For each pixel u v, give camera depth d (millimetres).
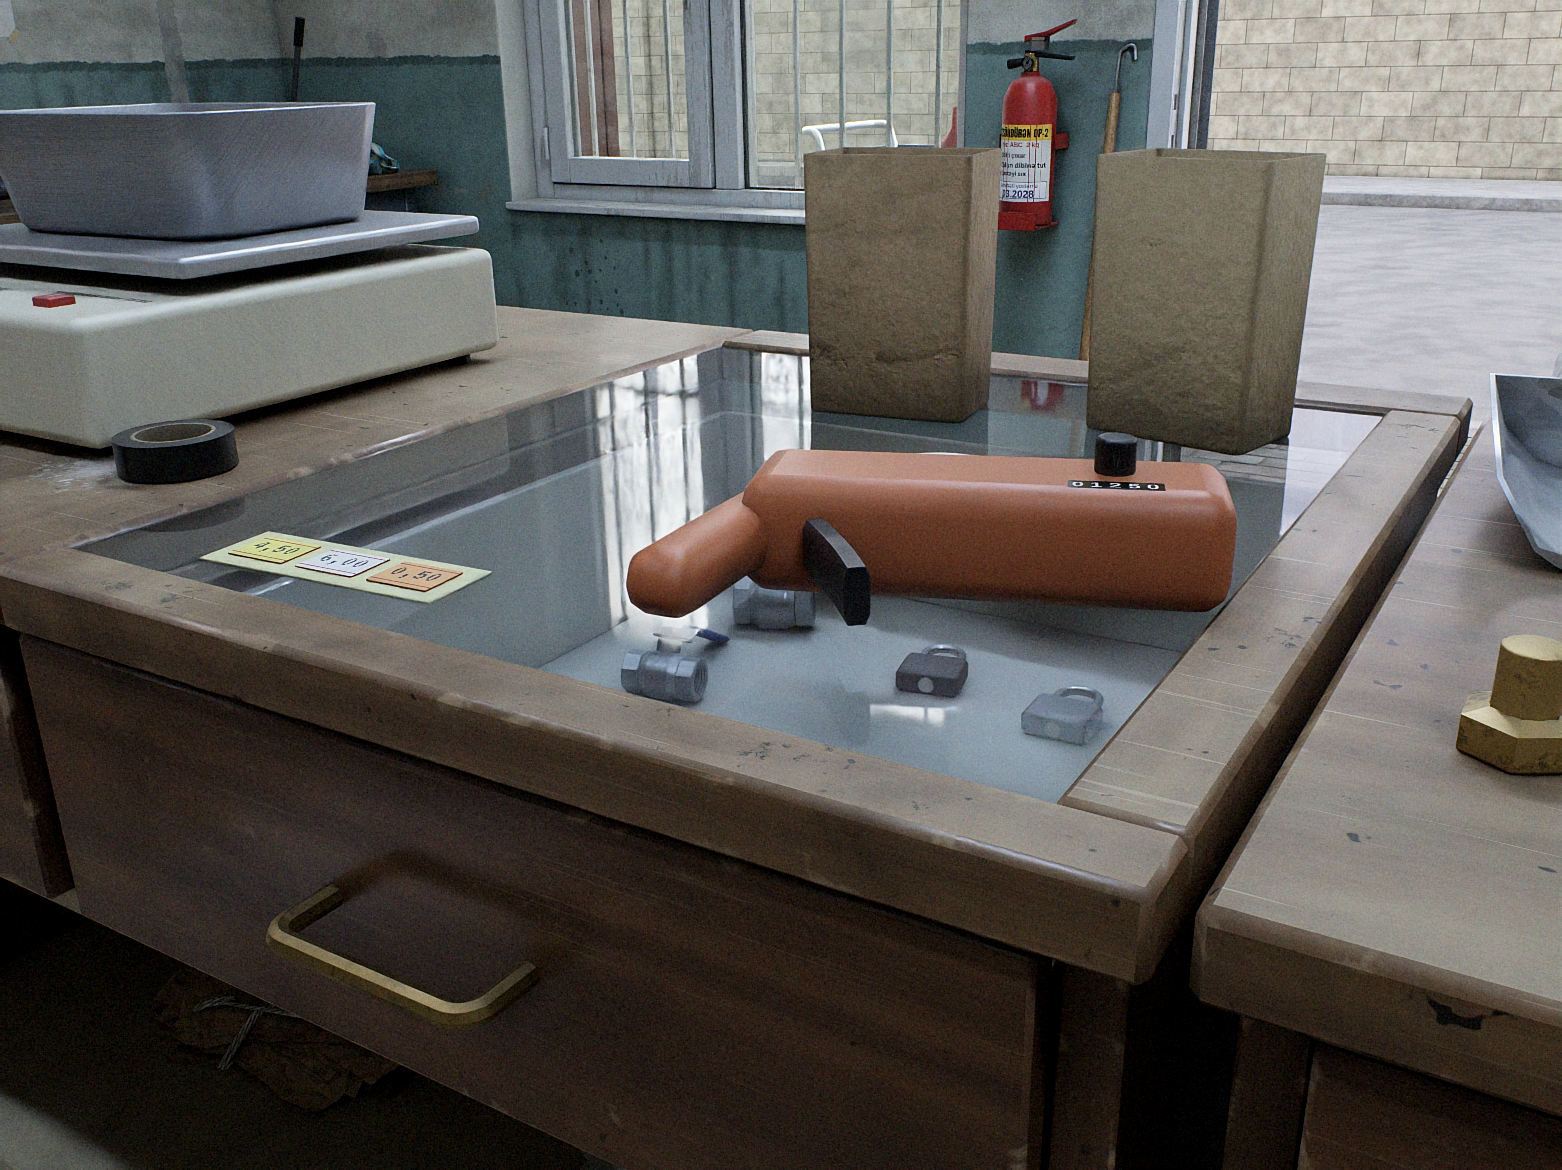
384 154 3656
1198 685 470
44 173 881
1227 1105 571
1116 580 530
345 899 549
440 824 503
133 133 826
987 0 2915
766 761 425
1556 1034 311
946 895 388
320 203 912
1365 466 711
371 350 897
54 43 3460
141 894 633
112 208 867
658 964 465
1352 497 662
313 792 538
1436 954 329
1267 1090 377
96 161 853
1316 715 451
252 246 827
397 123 3866
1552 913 344
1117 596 534
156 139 820
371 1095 990
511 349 1039
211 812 581
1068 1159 420
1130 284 757
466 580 584
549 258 3734
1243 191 699
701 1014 462
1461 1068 325
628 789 441
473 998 483
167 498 696
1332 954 334
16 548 627
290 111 868
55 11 3449
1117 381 780
